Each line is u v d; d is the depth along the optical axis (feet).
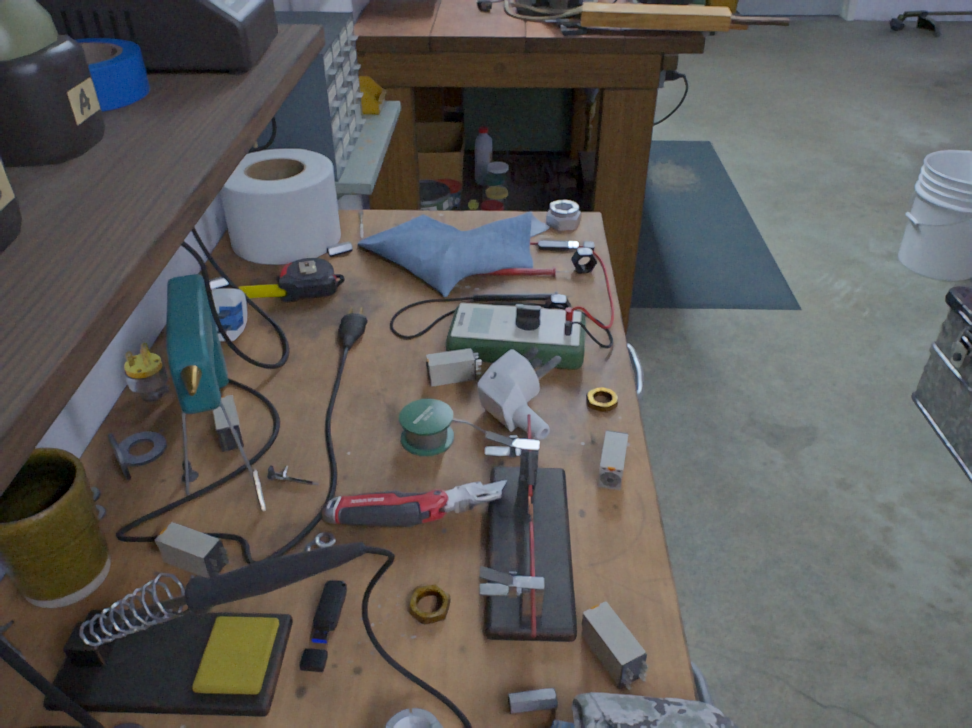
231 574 1.704
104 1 1.934
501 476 2.368
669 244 9.656
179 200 1.444
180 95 1.928
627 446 2.541
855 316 8.407
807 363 7.729
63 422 2.426
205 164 1.580
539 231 3.739
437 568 2.148
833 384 7.460
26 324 1.114
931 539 5.934
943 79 15.078
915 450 6.723
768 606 5.454
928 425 6.983
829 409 7.163
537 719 1.802
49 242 1.313
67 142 1.570
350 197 6.802
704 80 15.044
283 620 1.970
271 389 2.782
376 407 2.701
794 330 8.194
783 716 4.812
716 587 5.583
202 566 2.090
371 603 2.057
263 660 1.852
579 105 9.771
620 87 6.597
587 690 1.859
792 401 7.256
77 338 1.093
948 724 4.770
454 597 2.072
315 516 2.301
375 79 6.616
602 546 2.209
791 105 13.879
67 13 1.950
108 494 2.373
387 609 2.042
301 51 2.249
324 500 2.352
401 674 1.893
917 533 5.981
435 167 9.093
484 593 1.903
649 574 2.131
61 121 1.546
